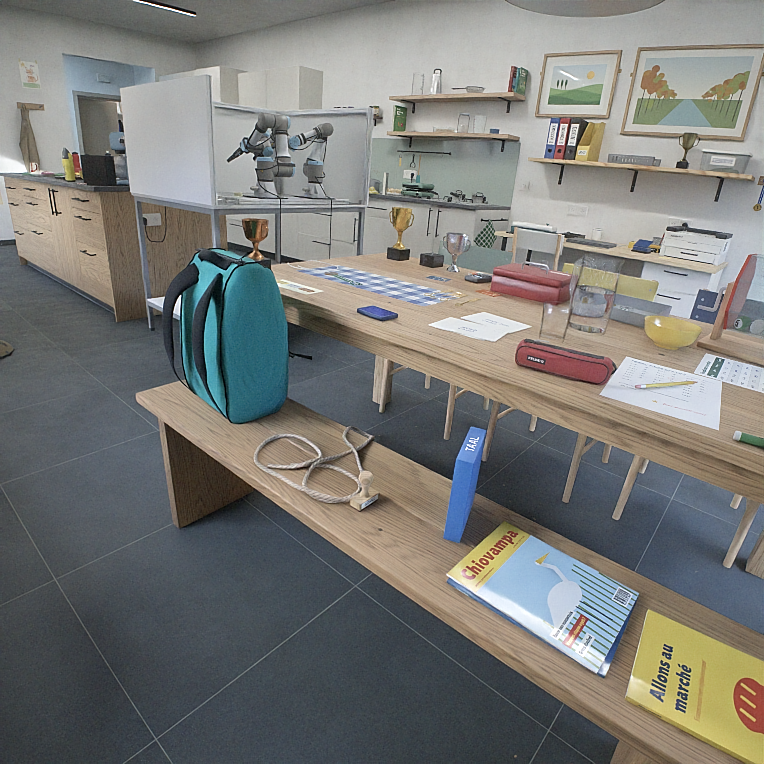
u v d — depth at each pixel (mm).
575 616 789
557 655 730
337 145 3191
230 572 1404
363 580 1418
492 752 996
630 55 3408
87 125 7931
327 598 1347
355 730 1021
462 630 785
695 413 876
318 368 2878
